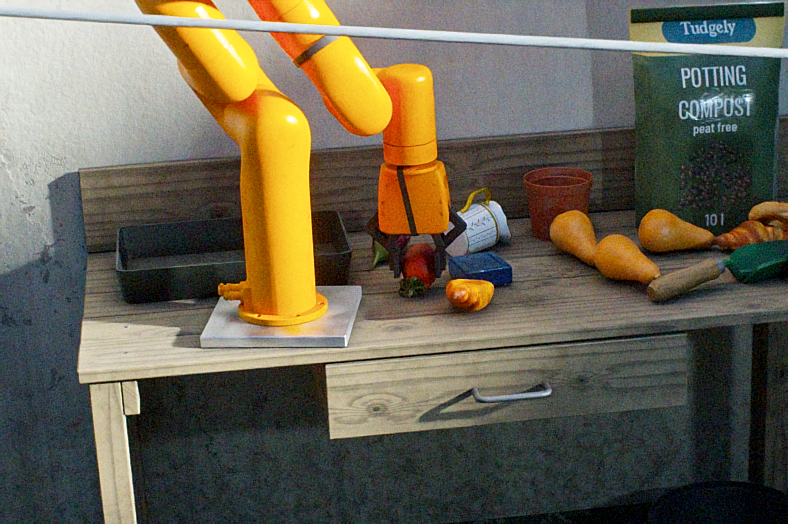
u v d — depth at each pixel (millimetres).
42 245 2958
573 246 2791
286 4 2461
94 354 2531
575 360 2563
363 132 2512
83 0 2842
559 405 2582
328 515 3177
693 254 2818
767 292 2646
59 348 3018
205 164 2925
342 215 2981
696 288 2676
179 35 2409
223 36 2429
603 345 2561
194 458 3111
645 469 3227
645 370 2582
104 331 2615
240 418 3098
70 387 3042
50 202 2937
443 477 3181
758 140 2856
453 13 2924
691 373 3179
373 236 2675
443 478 3182
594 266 2774
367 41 2920
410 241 2937
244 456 3121
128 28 2865
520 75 2970
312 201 2967
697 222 2889
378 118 2505
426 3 2913
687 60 2831
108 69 2881
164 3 2399
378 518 3191
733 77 2831
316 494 3161
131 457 3032
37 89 2877
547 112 2996
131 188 2922
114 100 2898
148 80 2895
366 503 3179
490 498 3206
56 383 3036
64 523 3119
